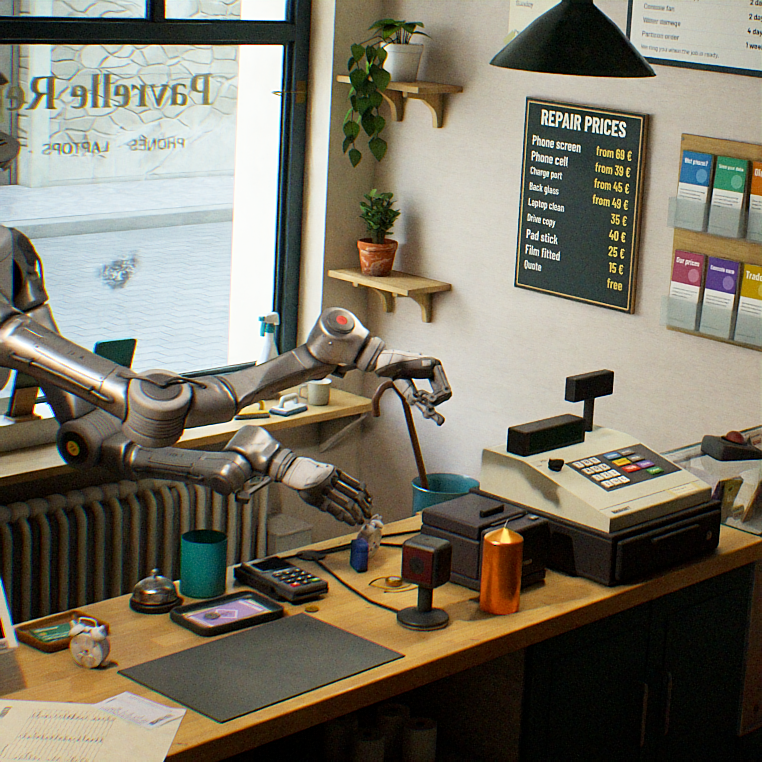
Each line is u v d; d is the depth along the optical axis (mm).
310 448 5768
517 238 5392
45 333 2933
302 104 5642
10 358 2906
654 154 5059
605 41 3286
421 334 5714
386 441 5862
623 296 5152
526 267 5380
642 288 5129
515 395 5479
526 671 3183
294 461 3350
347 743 3192
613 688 3367
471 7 5453
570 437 3555
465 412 5621
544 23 3307
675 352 5074
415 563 3041
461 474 5656
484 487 3506
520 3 5324
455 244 5584
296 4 5562
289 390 5707
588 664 3293
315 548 3402
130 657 2838
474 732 3274
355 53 5420
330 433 5756
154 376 2909
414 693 3367
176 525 5243
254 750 3228
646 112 5064
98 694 2694
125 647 2875
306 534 5576
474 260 5538
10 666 2767
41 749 2500
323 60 5595
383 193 5651
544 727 3226
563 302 5323
